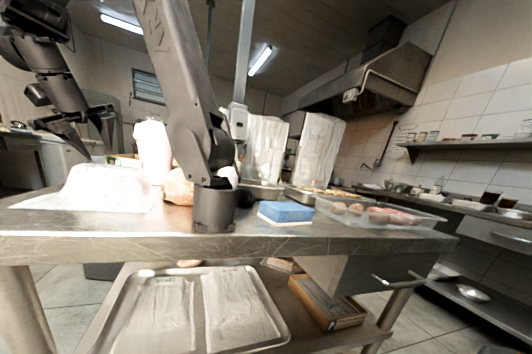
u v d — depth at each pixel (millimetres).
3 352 787
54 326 925
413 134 2010
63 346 846
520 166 1481
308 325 542
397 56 1910
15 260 180
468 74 1776
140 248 213
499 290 1564
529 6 1466
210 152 202
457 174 1829
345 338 519
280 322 526
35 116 2650
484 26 1691
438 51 2003
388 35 2283
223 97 4909
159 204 320
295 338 493
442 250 441
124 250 208
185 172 211
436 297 1740
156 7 186
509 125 1538
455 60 1872
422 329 1312
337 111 3150
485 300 1320
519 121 1492
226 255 254
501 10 1600
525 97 1468
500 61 1597
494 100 1618
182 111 201
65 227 193
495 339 1333
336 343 499
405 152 2275
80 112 368
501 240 1153
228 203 235
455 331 1346
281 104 5431
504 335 1389
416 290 1802
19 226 180
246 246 258
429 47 2081
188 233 227
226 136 234
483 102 1679
